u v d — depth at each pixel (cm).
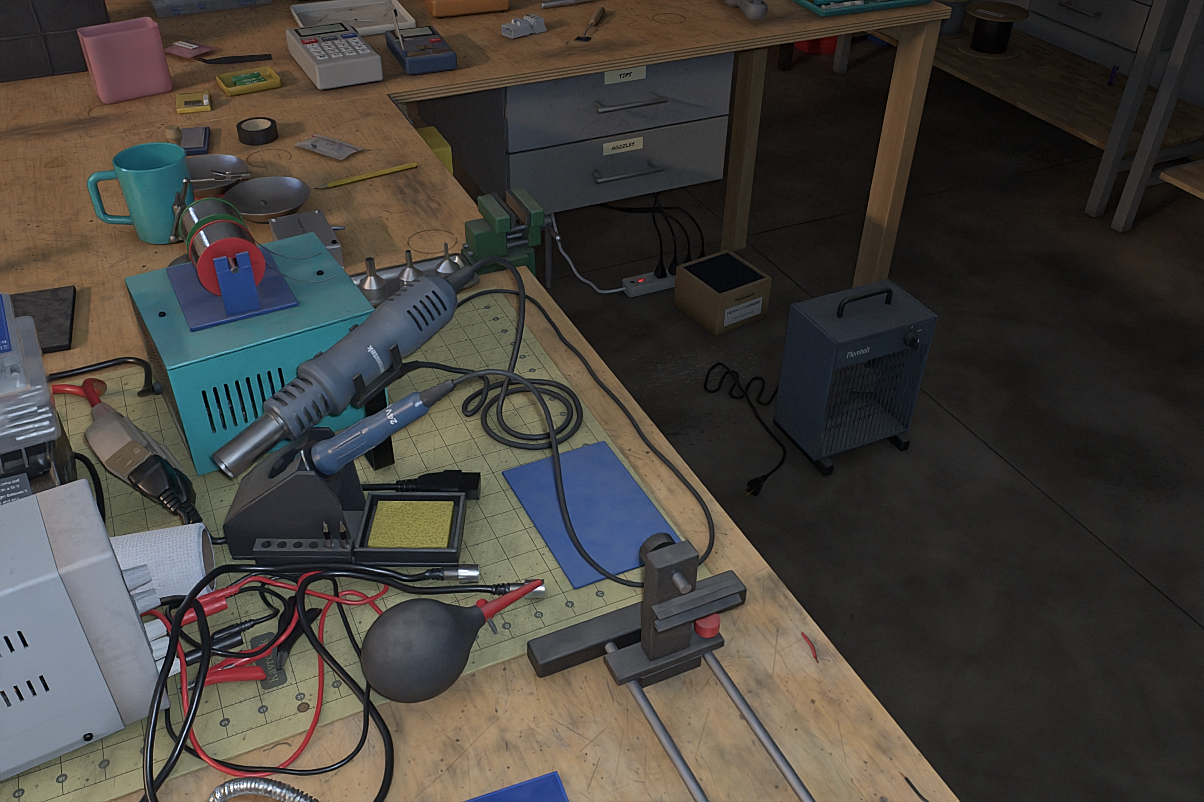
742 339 262.1
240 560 82.2
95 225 126.0
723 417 237.0
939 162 346.7
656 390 244.8
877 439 225.7
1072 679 180.3
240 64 169.7
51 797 65.9
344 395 80.2
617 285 282.0
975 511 213.4
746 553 83.9
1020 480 221.1
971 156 350.7
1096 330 267.3
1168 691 178.5
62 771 67.4
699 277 264.4
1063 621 190.5
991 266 292.5
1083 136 322.0
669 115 189.4
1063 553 204.2
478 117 190.1
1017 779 164.8
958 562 202.0
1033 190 330.9
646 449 94.0
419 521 83.2
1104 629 189.2
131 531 84.6
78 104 155.7
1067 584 197.8
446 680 69.7
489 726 70.7
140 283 92.1
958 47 381.5
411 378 101.7
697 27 187.2
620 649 72.8
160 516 86.1
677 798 66.7
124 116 152.3
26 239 123.1
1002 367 253.8
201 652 71.7
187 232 88.4
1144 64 288.0
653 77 183.5
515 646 75.8
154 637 73.3
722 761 68.8
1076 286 284.5
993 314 272.8
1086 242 304.3
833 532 208.1
